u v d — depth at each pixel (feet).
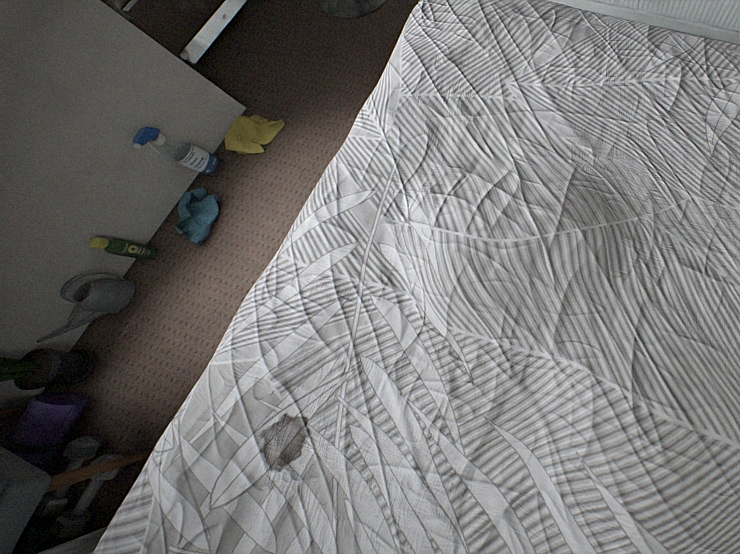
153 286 4.216
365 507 1.786
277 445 1.889
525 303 1.979
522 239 1.992
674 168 2.394
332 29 5.508
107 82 3.656
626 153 2.441
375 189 2.343
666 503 1.612
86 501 3.385
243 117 4.804
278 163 4.739
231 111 4.870
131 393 3.833
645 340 1.935
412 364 2.007
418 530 1.741
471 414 1.899
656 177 2.371
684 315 2.036
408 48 2.803
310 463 1.866
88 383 3.873
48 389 3.858
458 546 1.708
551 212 2.049
